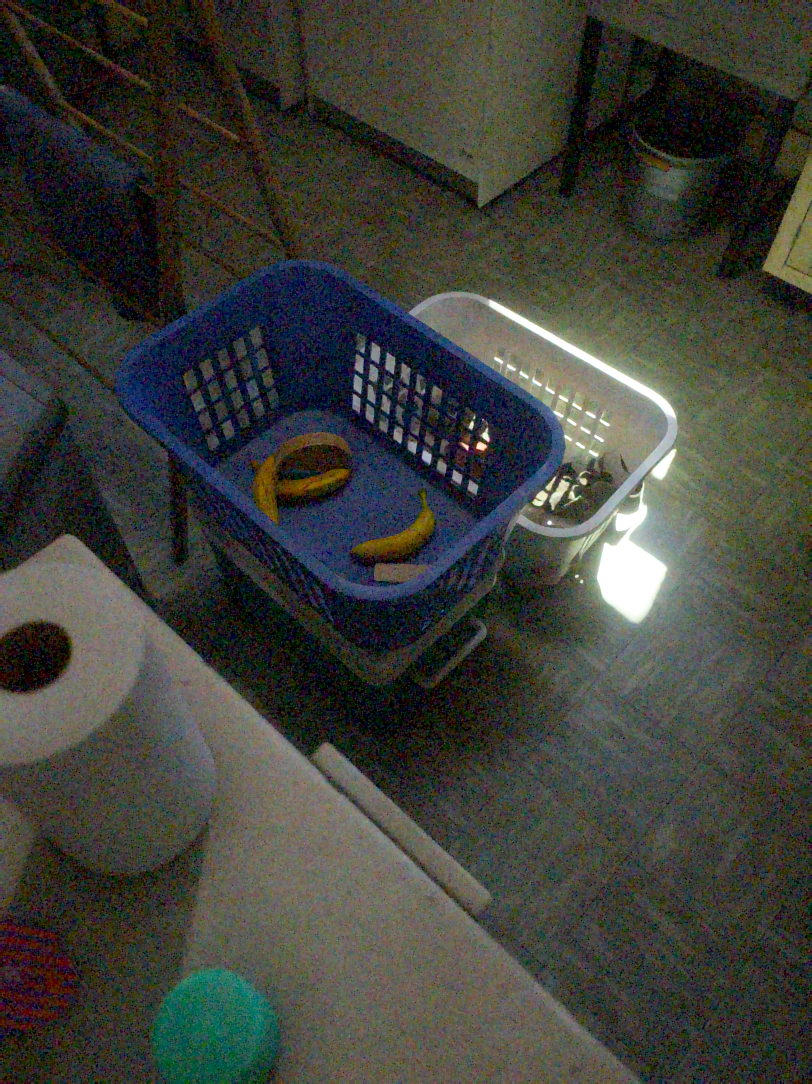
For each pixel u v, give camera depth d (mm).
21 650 515
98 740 473
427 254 2367
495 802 1528
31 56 1720
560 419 2032
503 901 1436
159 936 621
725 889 1448
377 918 628
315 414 1604
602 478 1869
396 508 1484
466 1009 596
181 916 629
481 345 1912
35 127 1381
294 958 613
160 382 1356
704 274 2323
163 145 1196
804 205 2006
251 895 637
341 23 2366
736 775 1556
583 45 2180
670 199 2291
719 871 1464
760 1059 1311
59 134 1350
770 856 1478
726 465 1956
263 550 1342
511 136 2345
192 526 1858
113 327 2202
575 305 2253
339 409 1592
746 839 1493
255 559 1436
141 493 1907
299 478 1520
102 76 2737
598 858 1475
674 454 1973
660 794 1537
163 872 646
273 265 1417
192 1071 505
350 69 2450
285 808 673
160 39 1104
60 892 638
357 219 2452
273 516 1418
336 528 1460
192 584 1777
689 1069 1304
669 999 1356
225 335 1406
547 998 602
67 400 2062
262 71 2661
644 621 1732
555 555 1630
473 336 1909
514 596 1763
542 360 1820
